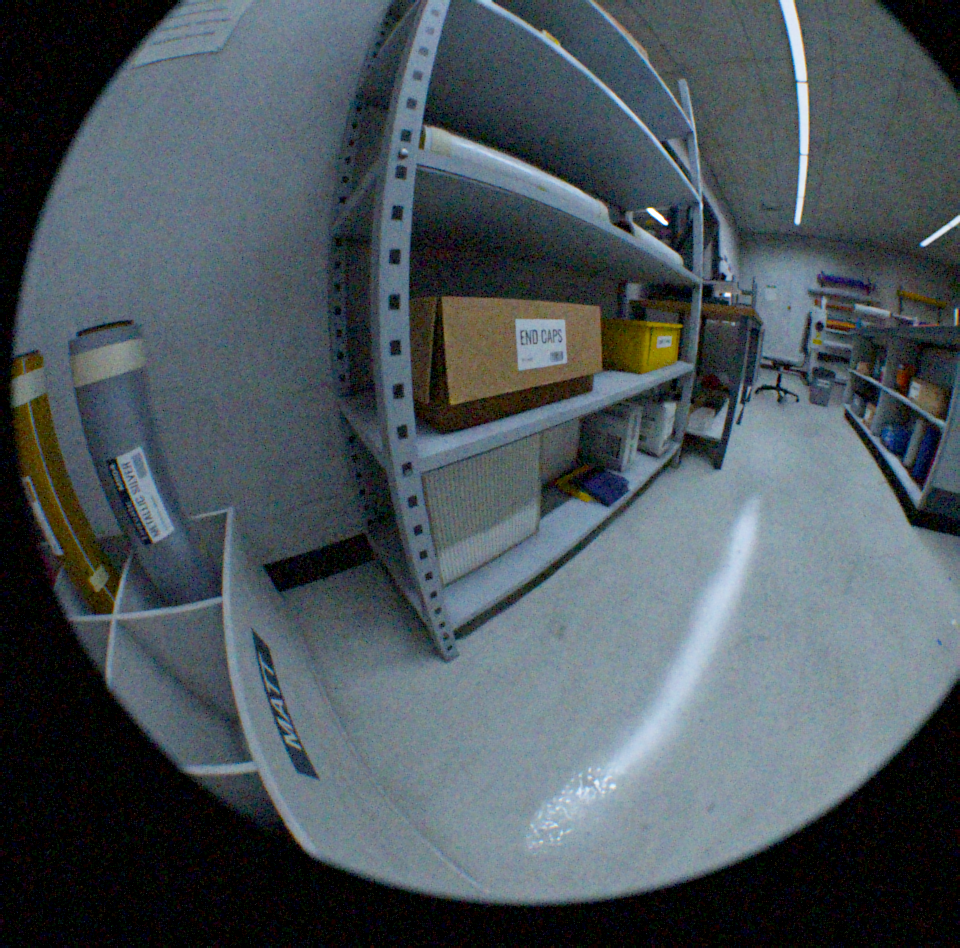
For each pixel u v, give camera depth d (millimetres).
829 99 775
